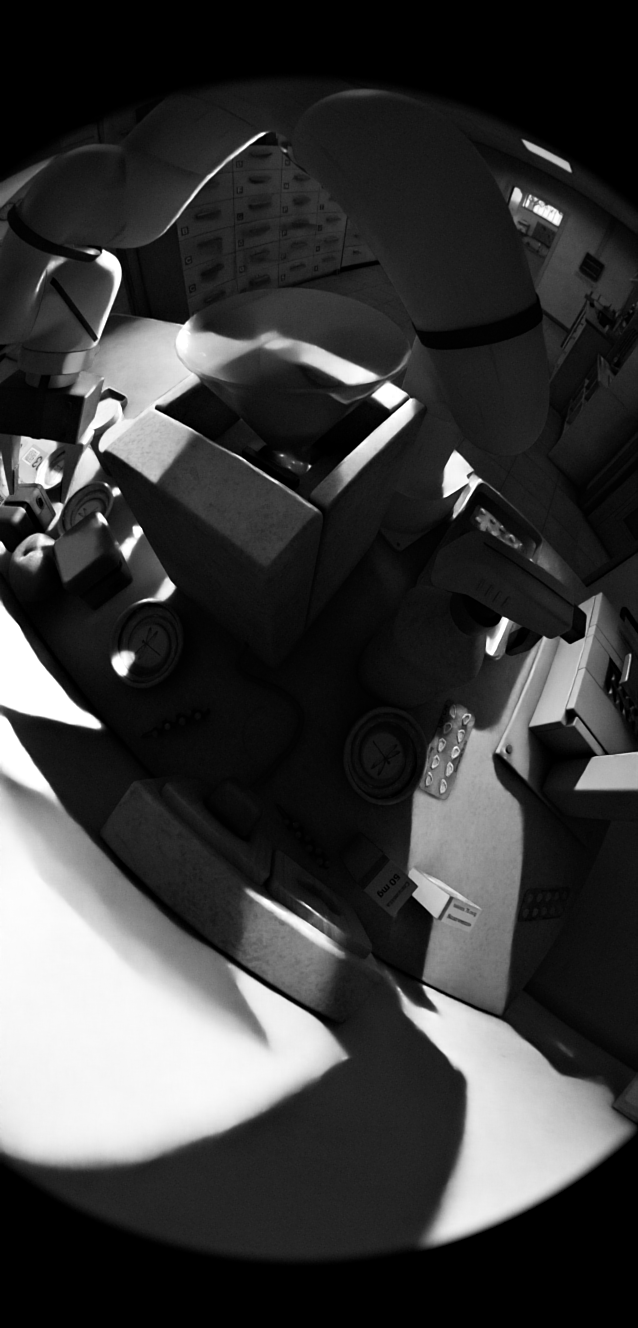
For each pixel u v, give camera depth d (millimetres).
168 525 222
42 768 179
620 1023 233
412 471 349
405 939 329
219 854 186
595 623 334
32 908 88
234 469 194
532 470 1665
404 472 356
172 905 167
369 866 266
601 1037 251
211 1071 76
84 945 96
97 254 109
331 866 347
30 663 291
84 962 88
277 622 251
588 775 288
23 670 262
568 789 311
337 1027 154
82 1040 54
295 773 367
